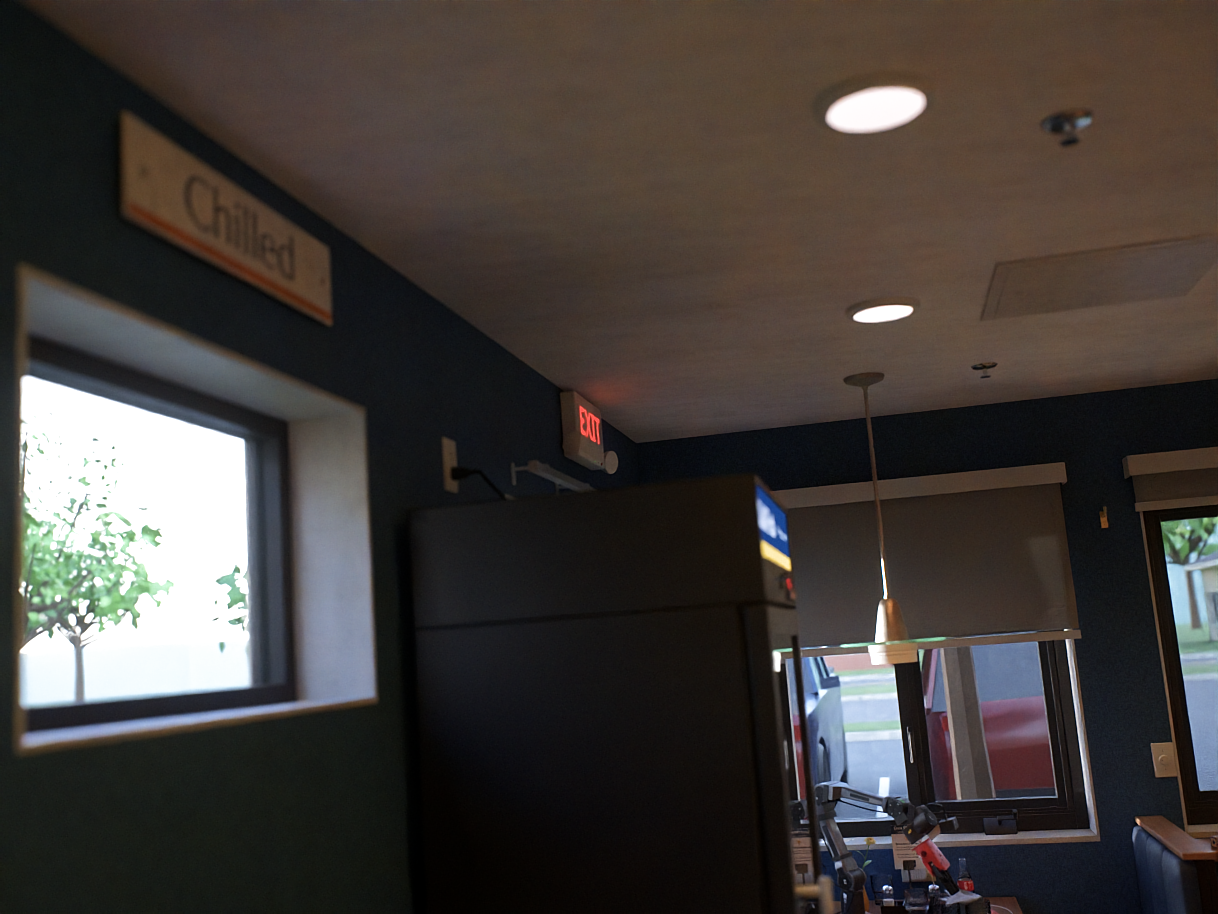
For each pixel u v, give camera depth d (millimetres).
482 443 2825
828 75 1709
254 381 1890
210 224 1690
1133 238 2557
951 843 4191
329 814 1891
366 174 1934
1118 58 1722
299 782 1809
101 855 1354
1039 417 4321
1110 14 1594
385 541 2216
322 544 2162
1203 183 2255
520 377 3193
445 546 2215
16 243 1324
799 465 4495
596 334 3013
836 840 3960
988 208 2306
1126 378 4080
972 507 4294
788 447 4514
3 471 1267
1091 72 1760
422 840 2235
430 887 2133
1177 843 3539
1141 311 3184
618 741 2092
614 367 3379
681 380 3608
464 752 2153
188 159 1652
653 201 2142
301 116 1716
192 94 1628
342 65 1579
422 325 2521
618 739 2093
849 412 4334
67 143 1430
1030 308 3034
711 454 4577
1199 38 1679
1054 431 4302
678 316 2903
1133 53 1710
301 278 1950
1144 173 2182
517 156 1907
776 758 2029
